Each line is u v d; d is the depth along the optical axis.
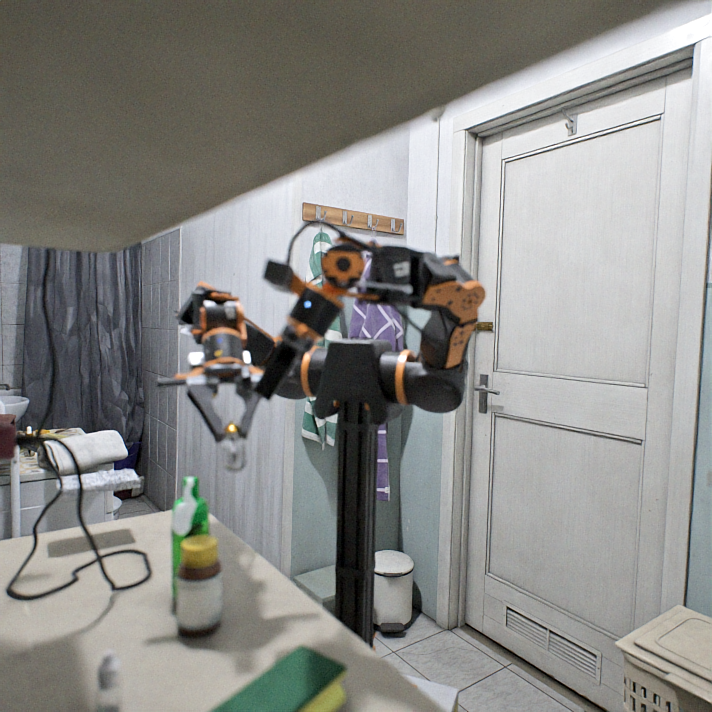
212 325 0.778
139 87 0.211
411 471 2.439
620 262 1.733
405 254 0.729
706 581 1.461
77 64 0.193
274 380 0.689
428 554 2.358
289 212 2.139
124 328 3.707
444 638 2.201
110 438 1.581
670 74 1.587
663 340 1.618
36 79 0.206
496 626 2.161
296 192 2.097
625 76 1.636
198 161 0.308
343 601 1.068
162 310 3.529
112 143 0.280
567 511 1.906
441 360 0.904
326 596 2.016
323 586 2.091
